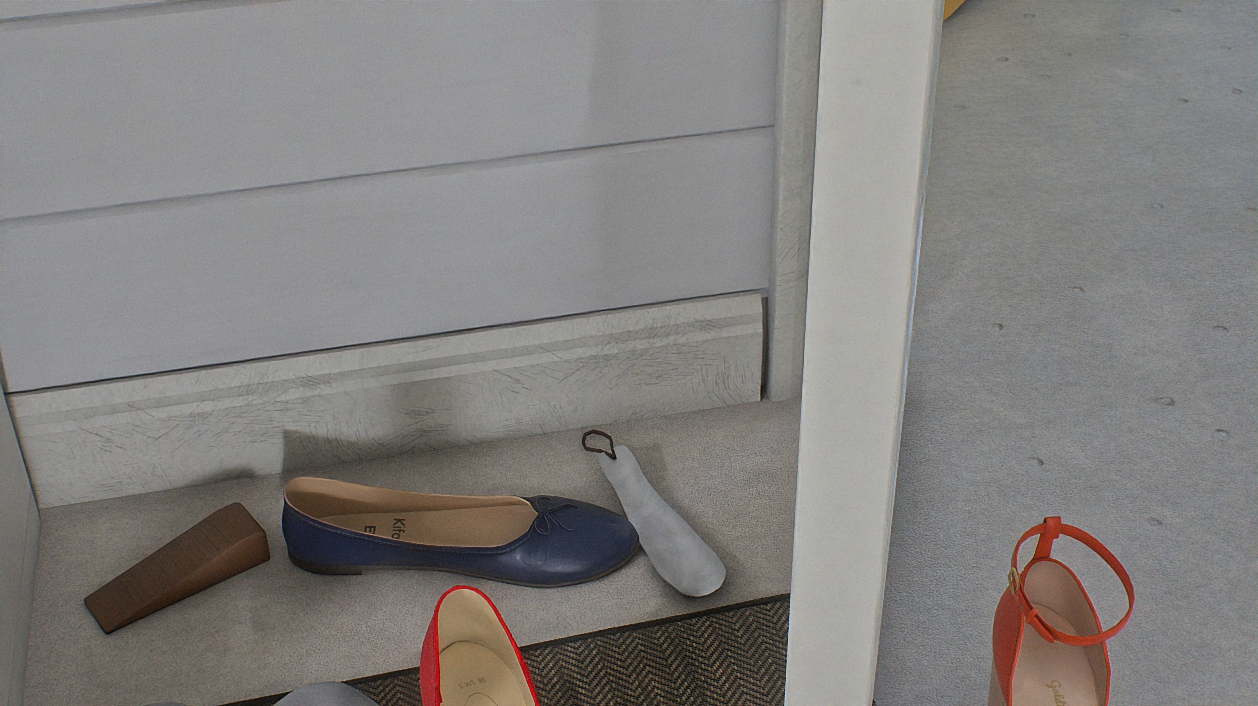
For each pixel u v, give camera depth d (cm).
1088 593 112.9
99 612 112.3
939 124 169.5
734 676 106.4
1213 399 130.6
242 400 120.9
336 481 116.7
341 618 112.2
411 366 122.7
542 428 128.2
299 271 117.3
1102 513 119.7
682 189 120.5
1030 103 173.1
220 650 109.9
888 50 51.2
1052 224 152.9
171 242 113.8
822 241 55.6
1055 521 91.7
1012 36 186.8
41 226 110.9
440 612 91.7
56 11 102.9
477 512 119.5
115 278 114.4
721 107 117.3
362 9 107.3
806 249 123.9
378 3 107.3
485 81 112.1
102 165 109.4
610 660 107.8
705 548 115.8
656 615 111.9
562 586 114.1
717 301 126.3
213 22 105.5
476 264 120.2
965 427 128.2
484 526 118.7
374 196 115.2
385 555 114.5
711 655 107.9
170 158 110.2
